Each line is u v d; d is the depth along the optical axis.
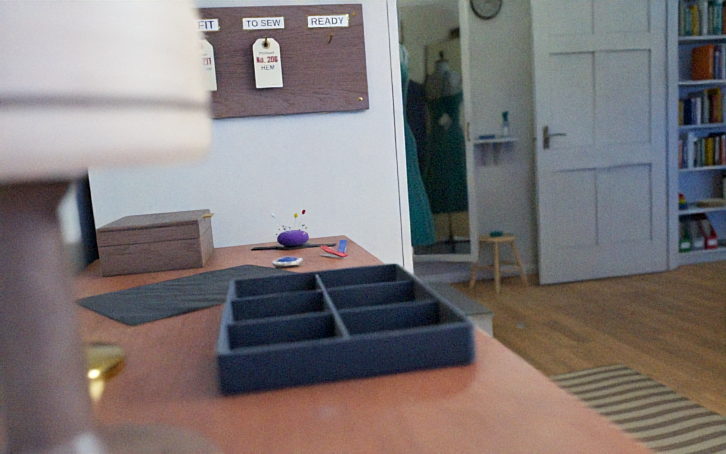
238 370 0.437
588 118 4.232
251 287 0.697
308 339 0.534
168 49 0.234
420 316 0.549
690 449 2.000
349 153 1.242
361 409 0.403
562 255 4.312
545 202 4.240
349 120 1.234
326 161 1.234
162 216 1.062
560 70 4.154
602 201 4.313
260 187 1.214
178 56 0.240
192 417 0.409
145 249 0.954
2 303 0.256
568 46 4.128
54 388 0.265
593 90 4.212
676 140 4.404
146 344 0.581
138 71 0.221
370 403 0.411
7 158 0.194
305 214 1.239
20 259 0.255
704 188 4.922
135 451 0.302
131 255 0.952
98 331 0.639
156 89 0.228
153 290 0.817
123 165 0.222
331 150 1.234
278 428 0.384
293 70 1.186
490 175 4.589
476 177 4.569
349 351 0.449
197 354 0.541
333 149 1.234
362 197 1.258
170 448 0.311
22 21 0.192
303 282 0.707
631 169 4.334
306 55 1.188
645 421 2.211
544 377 0.435
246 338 0.525
